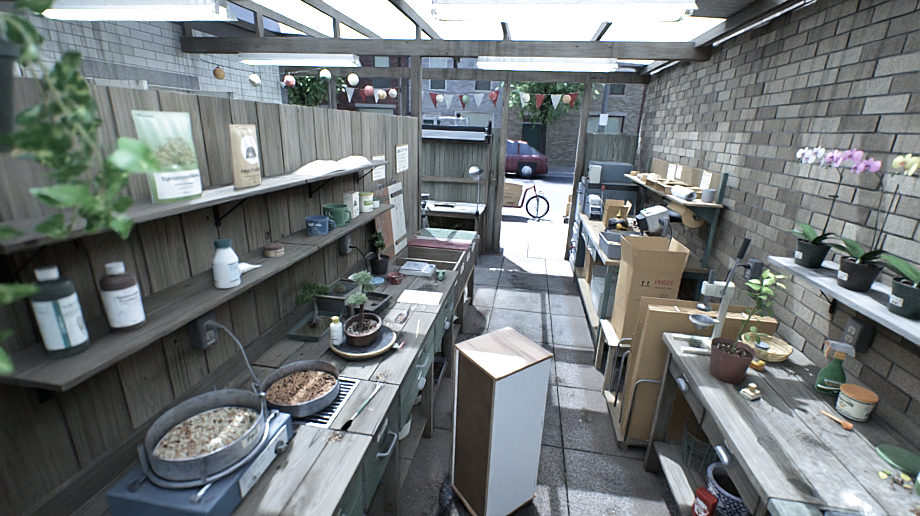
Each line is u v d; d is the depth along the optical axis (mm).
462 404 1837
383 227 2923
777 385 1640
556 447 2376
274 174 1729
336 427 1305
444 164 5727
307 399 1394
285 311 1897
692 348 1868
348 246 2400
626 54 3359
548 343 3533
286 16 4187
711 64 3238
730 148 2814
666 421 2115
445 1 1916
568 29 3497
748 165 2564
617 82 5047
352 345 1692
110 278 941
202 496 943
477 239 5327
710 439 1541
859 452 1303
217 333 1408
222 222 1456
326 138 2139
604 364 3242
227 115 1437
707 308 1833
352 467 1156
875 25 1679
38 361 851
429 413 2353
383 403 1426
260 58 3844
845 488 1165
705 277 3023
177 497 938
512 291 4624
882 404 1502
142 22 3564
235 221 1521
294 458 1177
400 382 1547
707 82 3287
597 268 4269
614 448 2382
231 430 1100
